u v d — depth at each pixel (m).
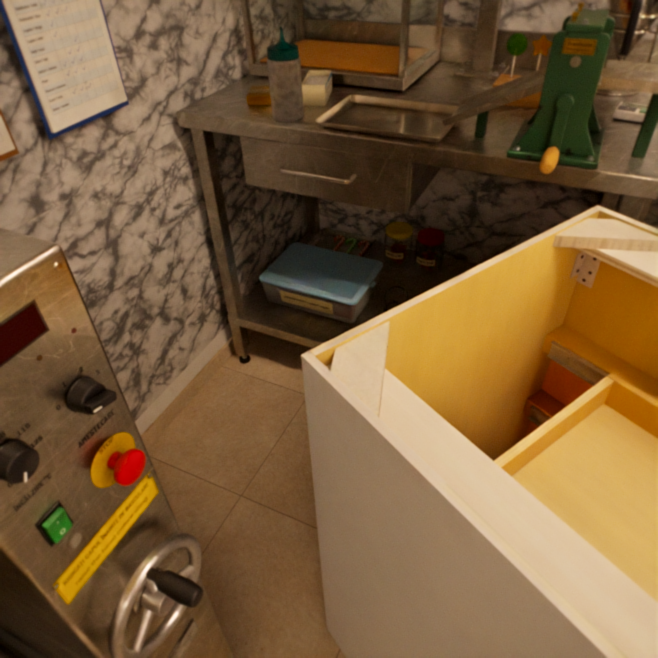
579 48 0.915
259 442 1.649
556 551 0.490
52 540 0.467
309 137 1.219
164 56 1.298
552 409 1.172
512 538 0.501
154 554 0.582
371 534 0.720
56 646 0.696
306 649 1.199
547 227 1.835
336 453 0.704
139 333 1.472
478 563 0.506
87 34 1.053
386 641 0.868
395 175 1.195
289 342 2.005
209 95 1.434
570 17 0.949
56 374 0.428
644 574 0.747
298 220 2.185
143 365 1.523
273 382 1.846
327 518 0.862
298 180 1.318
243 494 1.510
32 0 0.938
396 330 0.743
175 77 1.349
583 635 0.413
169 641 0.720
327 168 1.261
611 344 1.019
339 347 0.682
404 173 1.183
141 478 0.568
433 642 0.691
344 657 1.184
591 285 1.000
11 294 0.373
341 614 1.051
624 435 0.932
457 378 0.935
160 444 1.655
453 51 1.593
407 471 0.551
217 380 1.862
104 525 0.531
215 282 1.749
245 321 1.766
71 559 0.500
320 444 0.743
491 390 1.053
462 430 1.071
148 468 0.575
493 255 1.989
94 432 0.485
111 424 0.503
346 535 0.814
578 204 1.743
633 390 0.930
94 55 1.080
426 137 1.112
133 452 0.505
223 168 1.630
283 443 1.643
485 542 0.479
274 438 1.659
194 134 1.390
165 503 0.624
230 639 1.220
